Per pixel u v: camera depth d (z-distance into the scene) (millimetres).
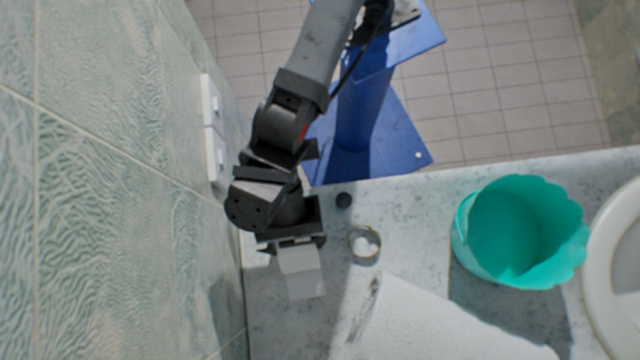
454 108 1745
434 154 1709
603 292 726
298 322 732
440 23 1817
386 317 615
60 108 259
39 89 241
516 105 1745
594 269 734
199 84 616
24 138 223
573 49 1790
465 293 739
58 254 239
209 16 1832
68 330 239
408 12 895
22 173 218
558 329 726
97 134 300
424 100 1752
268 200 470
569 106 1743
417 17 902
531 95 1753
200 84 622
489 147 1713
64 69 269
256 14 1832
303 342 725
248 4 1841
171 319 394
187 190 494
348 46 882
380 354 604
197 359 453
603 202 767
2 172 204
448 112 1742
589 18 1747
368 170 1686
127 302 313
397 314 618
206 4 1842
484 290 739
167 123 453
